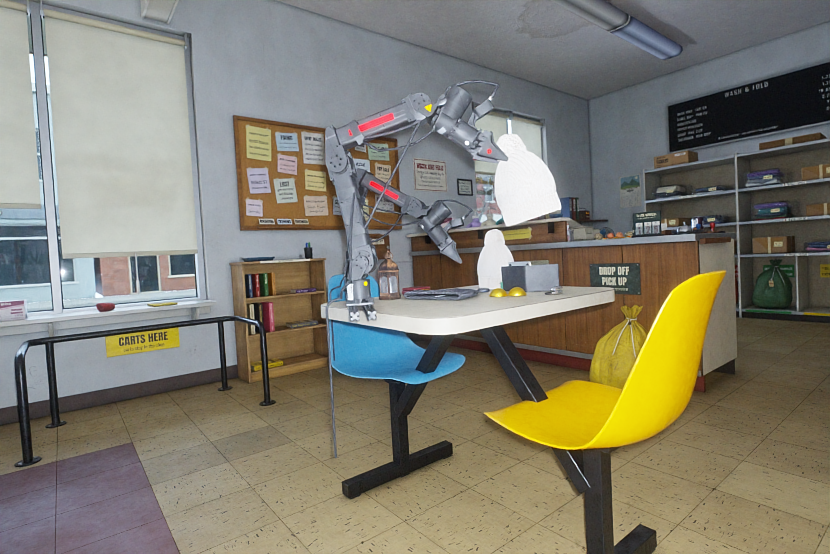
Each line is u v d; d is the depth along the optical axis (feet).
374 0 12.562
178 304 10.252
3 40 8.969
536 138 19.727
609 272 9.732
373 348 6.406
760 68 16.622
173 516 5.236
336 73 13.441
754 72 16.772
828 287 15.499
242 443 7.280
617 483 5.450
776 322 15.083
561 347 10.806
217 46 11.347
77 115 9.708
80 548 4.710
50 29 9.429
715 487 5.239
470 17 13.747
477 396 9.035
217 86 11.342
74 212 9.667
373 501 5.342
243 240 11.718
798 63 15.767
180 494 5.739
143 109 10.480
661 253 8.877
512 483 5.586
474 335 13.076
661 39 15.222
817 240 15.650
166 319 10.598
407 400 5.624
